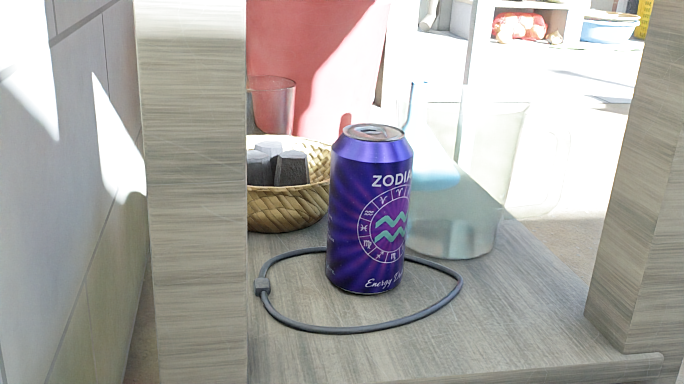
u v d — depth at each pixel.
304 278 0.484
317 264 0.506
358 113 0.814
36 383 0.375
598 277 0.435
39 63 0.398
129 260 0.771
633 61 3.030
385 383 0.376
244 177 0.316
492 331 0.430
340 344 0.407
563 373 0.401
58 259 0.433
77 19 0.512
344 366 0.386
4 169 0.328
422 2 3.860
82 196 0.514
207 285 0.334
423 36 3.493
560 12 3.491
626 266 0.405
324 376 0.376
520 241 0.566
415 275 0.497
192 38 0.285
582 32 3.590
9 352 0.329
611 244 0.420
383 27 0.793
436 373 0.384
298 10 0.724
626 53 3.273
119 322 0.684
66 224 0.458
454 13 3.634
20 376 0.346
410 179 0.445
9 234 0.333
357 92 0.796
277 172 0.569
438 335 0.422
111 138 0.662
